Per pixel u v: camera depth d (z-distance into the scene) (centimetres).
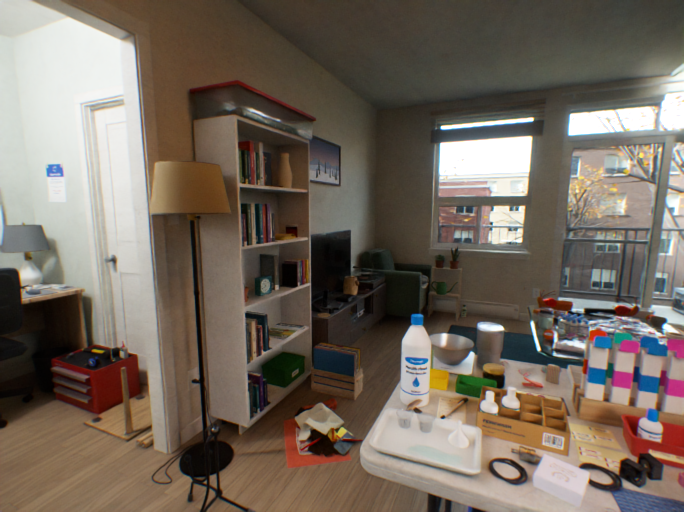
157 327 183.2
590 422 98.0
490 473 79.1
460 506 159.9
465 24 249.0
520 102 391.7
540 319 267.5
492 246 439.6
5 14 235.7
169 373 190.3
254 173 200.3
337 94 355.6
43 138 269.2
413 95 404.1
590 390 98.6
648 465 77.7
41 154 273.1
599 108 375.5
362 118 419.9
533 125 389.7
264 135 224.1
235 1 219.1
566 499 71.3
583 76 346.7
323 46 282.4
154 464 186.5
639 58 305.4
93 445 201.5
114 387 239.7
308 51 291.3
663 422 88.7
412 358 103.5
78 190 260.4
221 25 210.0
